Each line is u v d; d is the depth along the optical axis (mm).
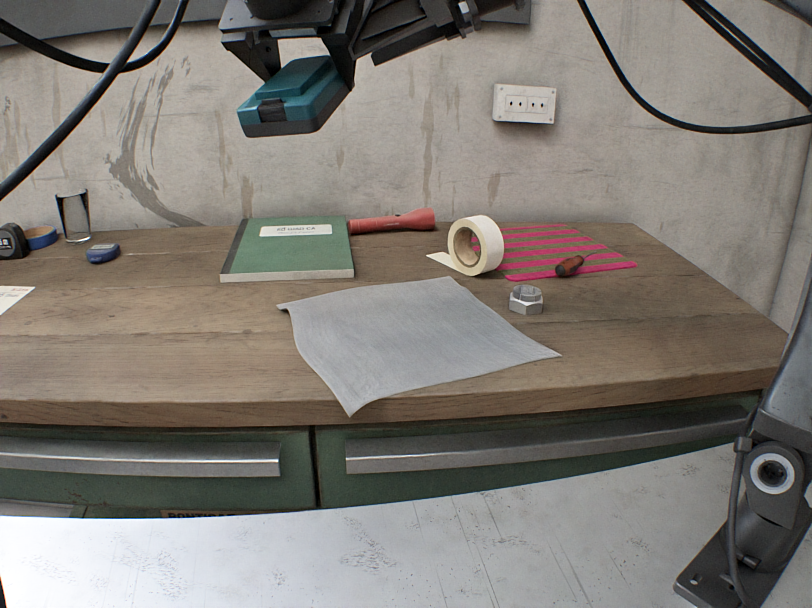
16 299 764
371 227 1061
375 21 424
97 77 965
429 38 503
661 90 1115
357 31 424
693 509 484
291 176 1107
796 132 1189
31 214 1057
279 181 1108
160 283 836
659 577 413
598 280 897
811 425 345
